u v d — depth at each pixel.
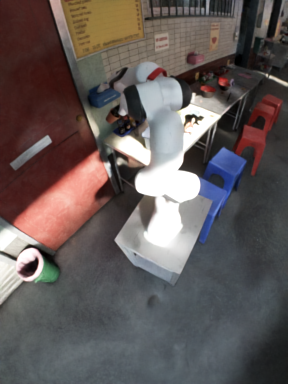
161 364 1.035
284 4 2.870
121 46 1.020
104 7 0.738
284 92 3.274
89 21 0.748
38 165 1.050
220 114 1.479
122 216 1.799
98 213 1.841
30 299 1.359
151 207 1.033
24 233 1.205
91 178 1.523
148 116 0.480
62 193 1.346
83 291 1.406
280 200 1.726
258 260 1.414
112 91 1.095
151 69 0.473
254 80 1.980
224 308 1.234
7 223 1.037
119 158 1.735
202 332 1.150
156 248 0.897
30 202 1.136
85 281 1.456
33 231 1.288
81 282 1.452
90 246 1.643
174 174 0.655
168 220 0.851
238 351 1.016
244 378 0.877
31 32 0.563
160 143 0.495
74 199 1.490
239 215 1.686
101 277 1.471
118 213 1.822
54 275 1.412
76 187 1.436
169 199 0.695
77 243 1.668
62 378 0.961
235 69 2.233
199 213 0.985
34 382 0.913
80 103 1.049
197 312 1.245
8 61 0.574
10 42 0.524
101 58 0.981
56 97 0.894
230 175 1.419
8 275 1.260
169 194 0.668
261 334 1.058
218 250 1.518
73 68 0.852
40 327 1.213
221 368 0.960
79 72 0.896
